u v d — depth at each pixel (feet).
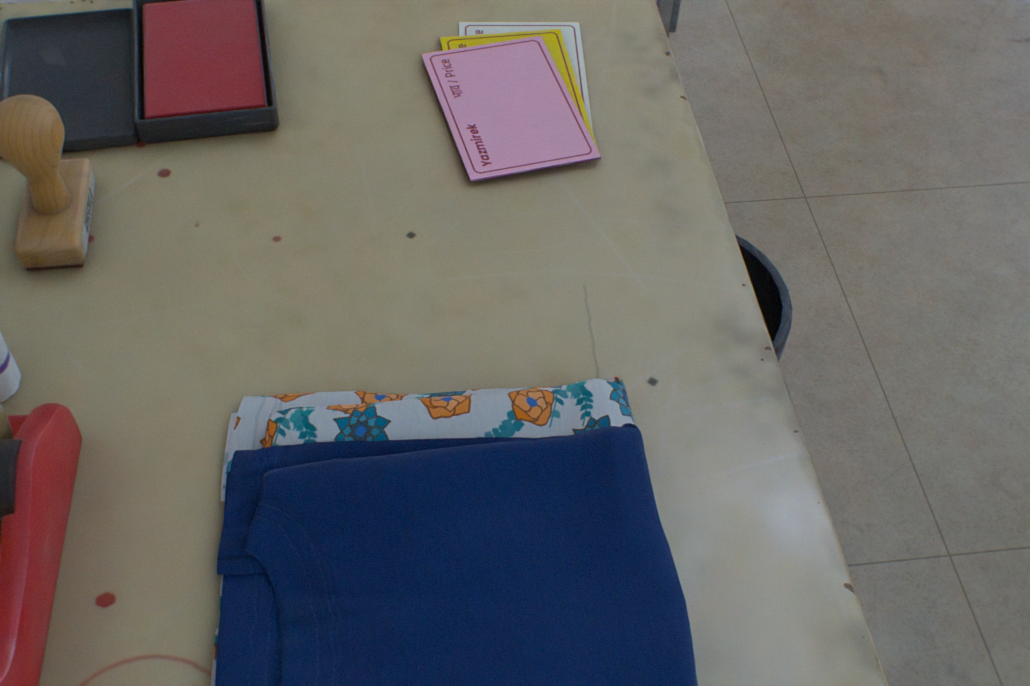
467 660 1.397
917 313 5.350
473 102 2.108
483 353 1.775
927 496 4.745
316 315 1.812
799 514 1.617
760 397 1.740
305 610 1.473
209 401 1.705
